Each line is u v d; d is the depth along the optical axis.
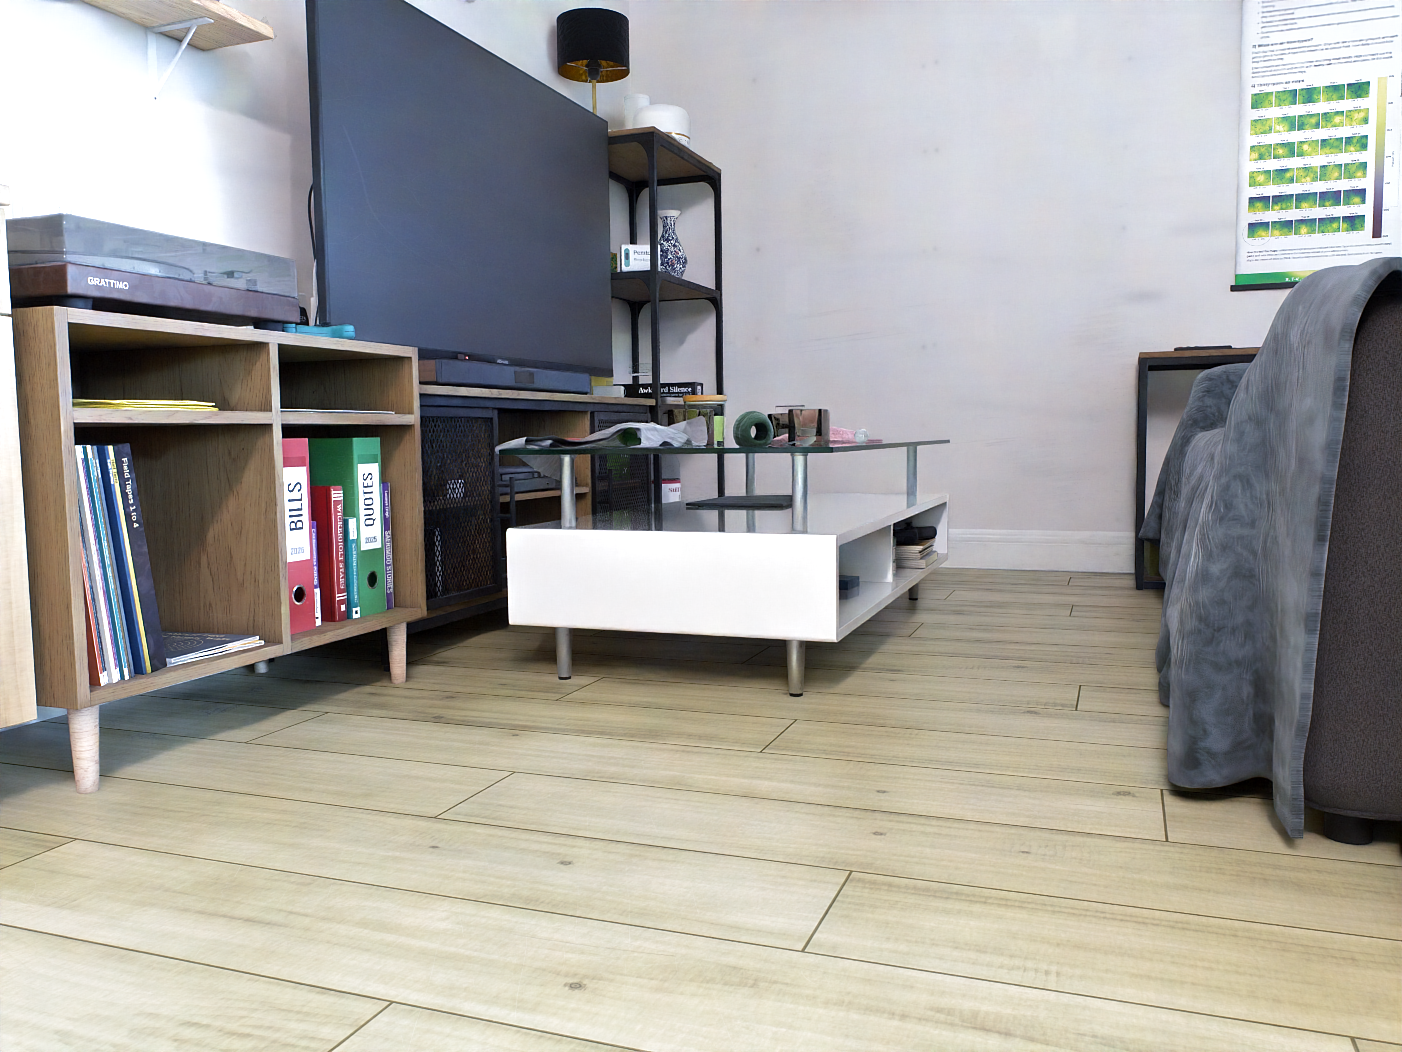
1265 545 1.279
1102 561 3.548
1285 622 1.197
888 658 2.245
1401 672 1.140
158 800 1.417
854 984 0.922
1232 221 3.352
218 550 1.767
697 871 1.164
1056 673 2.087
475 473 2.436
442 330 2.517
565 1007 0.891
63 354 1.369
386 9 2.308
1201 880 1.124
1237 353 3.006
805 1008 0.884
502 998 0.906
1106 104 3.447
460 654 2.344
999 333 3.615
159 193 2.055
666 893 1.109
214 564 1.773
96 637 1.444
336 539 1.926
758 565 1.885
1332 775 1.174
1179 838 1.240
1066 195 3.509
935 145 3.636
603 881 1.141
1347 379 1.099
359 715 1.839
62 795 1.442
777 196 3.834
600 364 3.279
